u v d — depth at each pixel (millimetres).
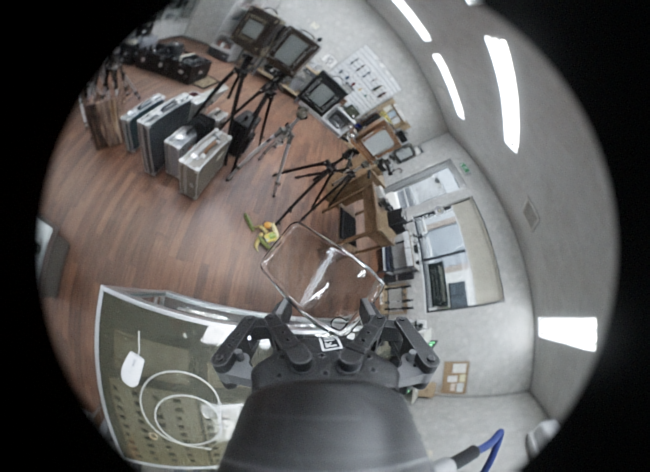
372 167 1583
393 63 1491
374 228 1302
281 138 981
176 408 113
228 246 1092
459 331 1628
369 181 1751
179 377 155
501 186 1360
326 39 1183
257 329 108
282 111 1944
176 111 463
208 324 242
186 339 199
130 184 500
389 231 1259
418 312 2238
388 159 1103
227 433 154
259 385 53
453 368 1431
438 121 2428
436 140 2823
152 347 139
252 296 1142
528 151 490
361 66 1648
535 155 420
